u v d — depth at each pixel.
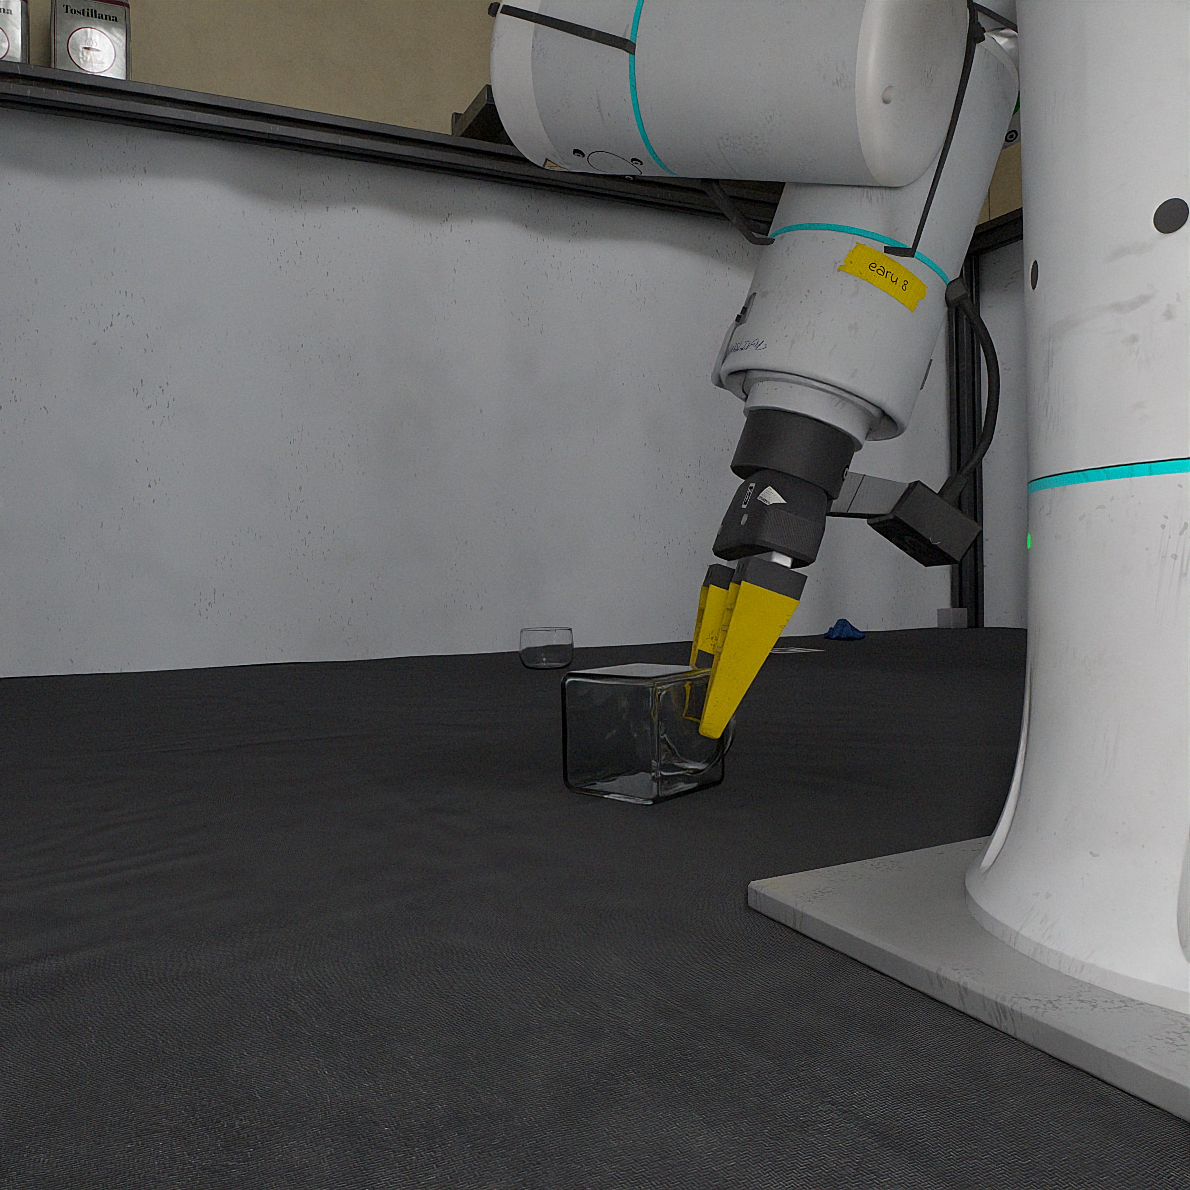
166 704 0.882
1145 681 0.232
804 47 0.386
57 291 1.194
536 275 1.464
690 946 0.283
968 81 0.460
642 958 0.275
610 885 0.341
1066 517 0.254
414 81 2.164
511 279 1.439
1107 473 0.240
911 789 0.480
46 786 0.526
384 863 0.373
